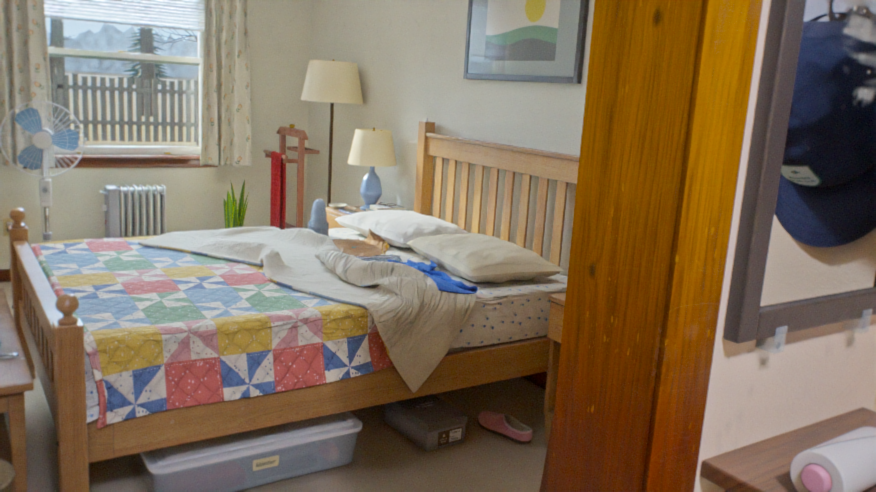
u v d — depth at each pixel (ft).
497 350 9.683
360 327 8.563
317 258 10.289
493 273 9.855
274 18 17.807
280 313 8.184
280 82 18.197
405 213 12.789
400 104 15.050
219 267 10.057
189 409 7.601
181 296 8.661
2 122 13.980
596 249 2.332
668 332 2.145
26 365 7.683
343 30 16.913
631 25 2.163
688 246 2.098
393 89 15.242
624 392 2.271
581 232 2.383
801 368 2.615
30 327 9.652
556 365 9.814
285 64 18.175
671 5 2.043
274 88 18.147
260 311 8.278
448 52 13.552
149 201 16.441
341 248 11.499
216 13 16.862
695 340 2.181
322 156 18.231
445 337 9.128
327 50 17.651
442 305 9.085
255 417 8.016
